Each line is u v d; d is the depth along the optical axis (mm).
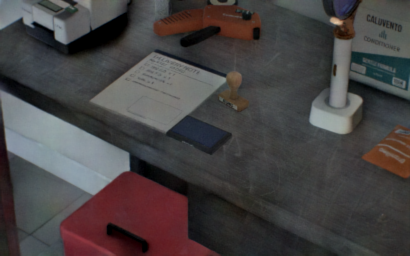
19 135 3451
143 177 2797
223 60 2328
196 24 2398
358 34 2190
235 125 2137
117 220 2659
